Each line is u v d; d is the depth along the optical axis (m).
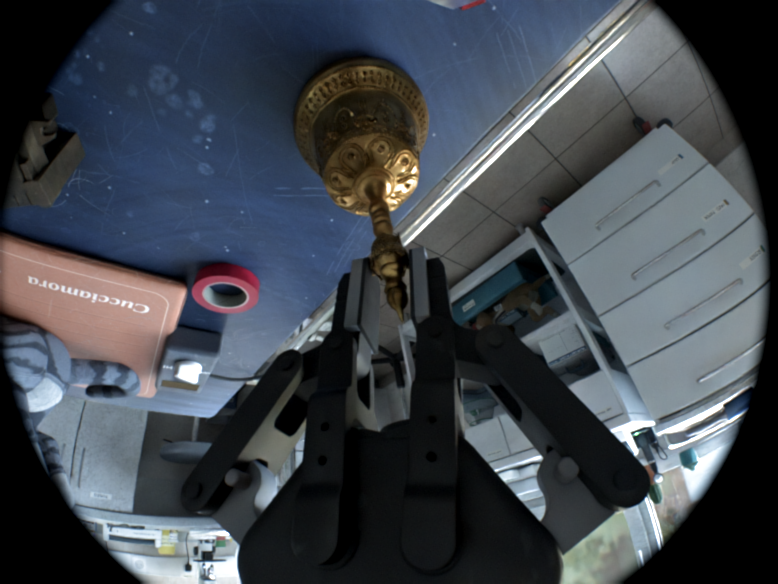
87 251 0.262
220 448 0.101
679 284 0.825
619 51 0.887
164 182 0.227
